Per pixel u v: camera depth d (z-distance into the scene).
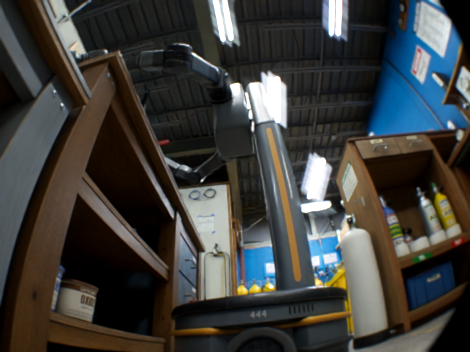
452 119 1.490
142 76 3.412
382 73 2.681
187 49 0.890
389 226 1.109
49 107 0.444
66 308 0.578
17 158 0.351
